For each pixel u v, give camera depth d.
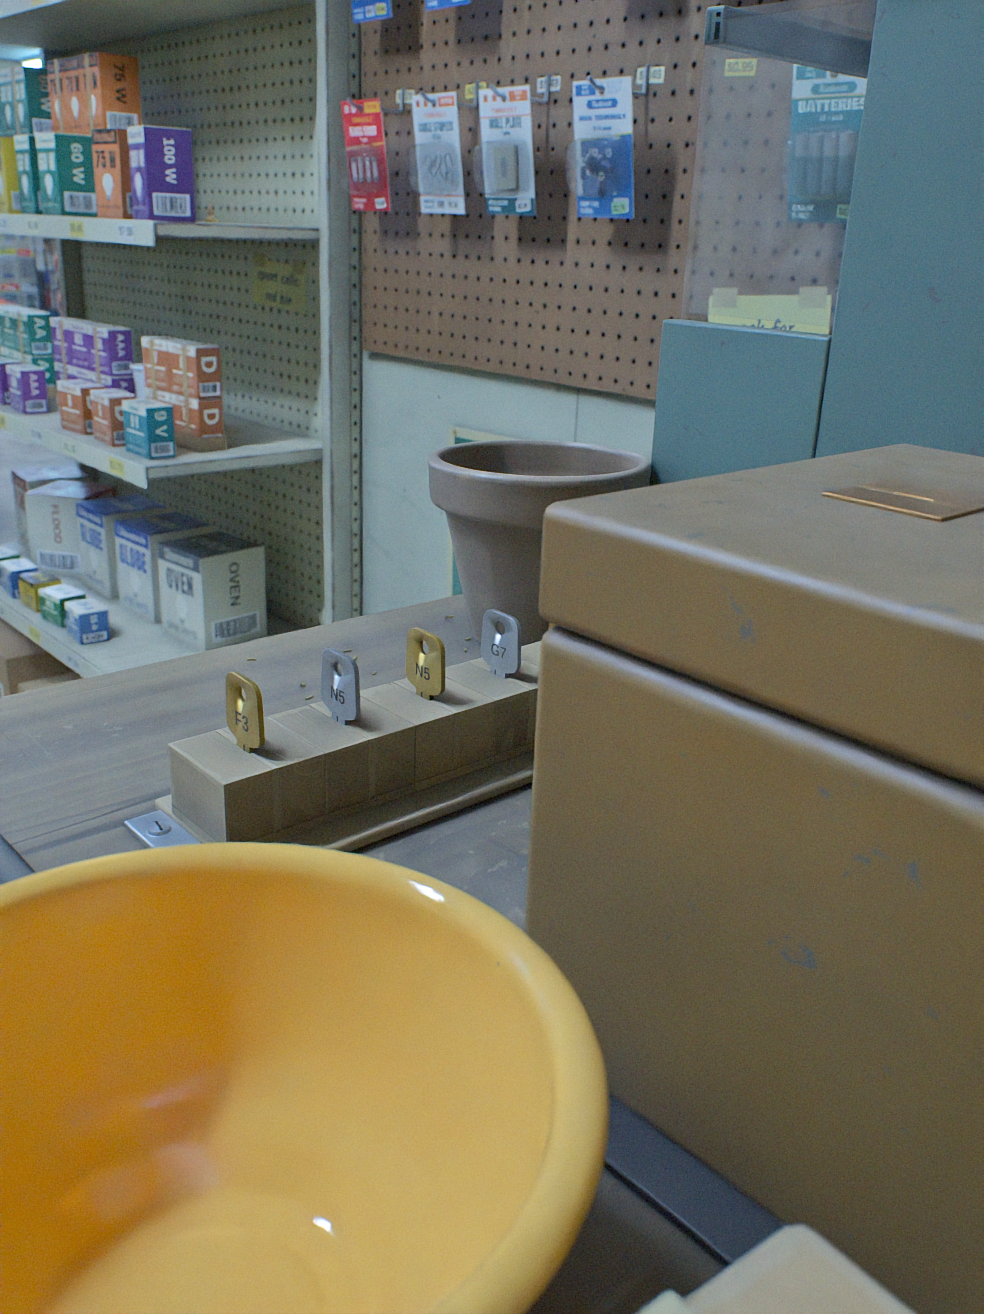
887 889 0.214
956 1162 0.215
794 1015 0.237
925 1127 0.218
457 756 0.445
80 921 0.256
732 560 0.226
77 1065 0.256
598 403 1.397
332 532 1.795
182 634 1.903
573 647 0.266
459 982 0.248
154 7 1.711
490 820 0.429
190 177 1.544
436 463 0.566
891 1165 0.226
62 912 0.253
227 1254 0.241
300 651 0.589
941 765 0.201
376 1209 0.245
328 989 0.267
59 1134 0.250
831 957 0.227
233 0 1.631
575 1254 0.248
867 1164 0.231
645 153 1.249
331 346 1.697
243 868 0.265
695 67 1.179
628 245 1.292
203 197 1.949
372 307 1.670
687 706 0.242
